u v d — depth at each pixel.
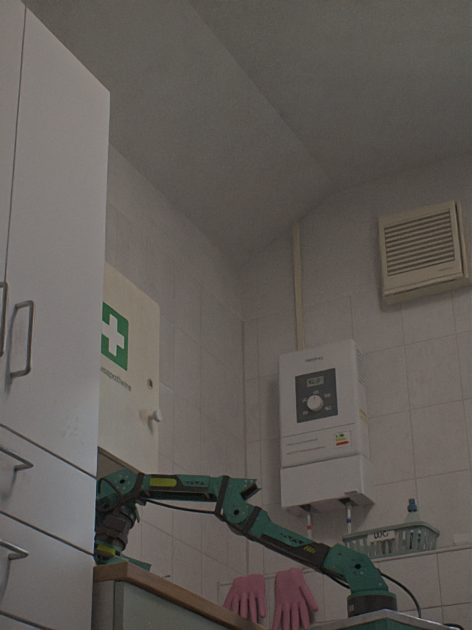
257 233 3.924
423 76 3.463
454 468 3.397
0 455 1.993
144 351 2.968
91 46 3.141
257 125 3.600
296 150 3.747
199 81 3.385
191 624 2.325
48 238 2.269
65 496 2.134
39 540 2.037
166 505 2.530
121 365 2.854
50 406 2.154
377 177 3.902
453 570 3.095
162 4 3.153
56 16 3.033
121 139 3.399
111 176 3.356
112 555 2.495
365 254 3.813
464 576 3.076
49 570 2.044
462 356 3.521
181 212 3.702
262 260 3.981
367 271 3.785
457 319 3.575
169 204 3.641
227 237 3.872
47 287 2.229
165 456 3.271
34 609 1.984
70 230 2.346
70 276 2.309
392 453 3.499
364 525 3.450
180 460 3.340
